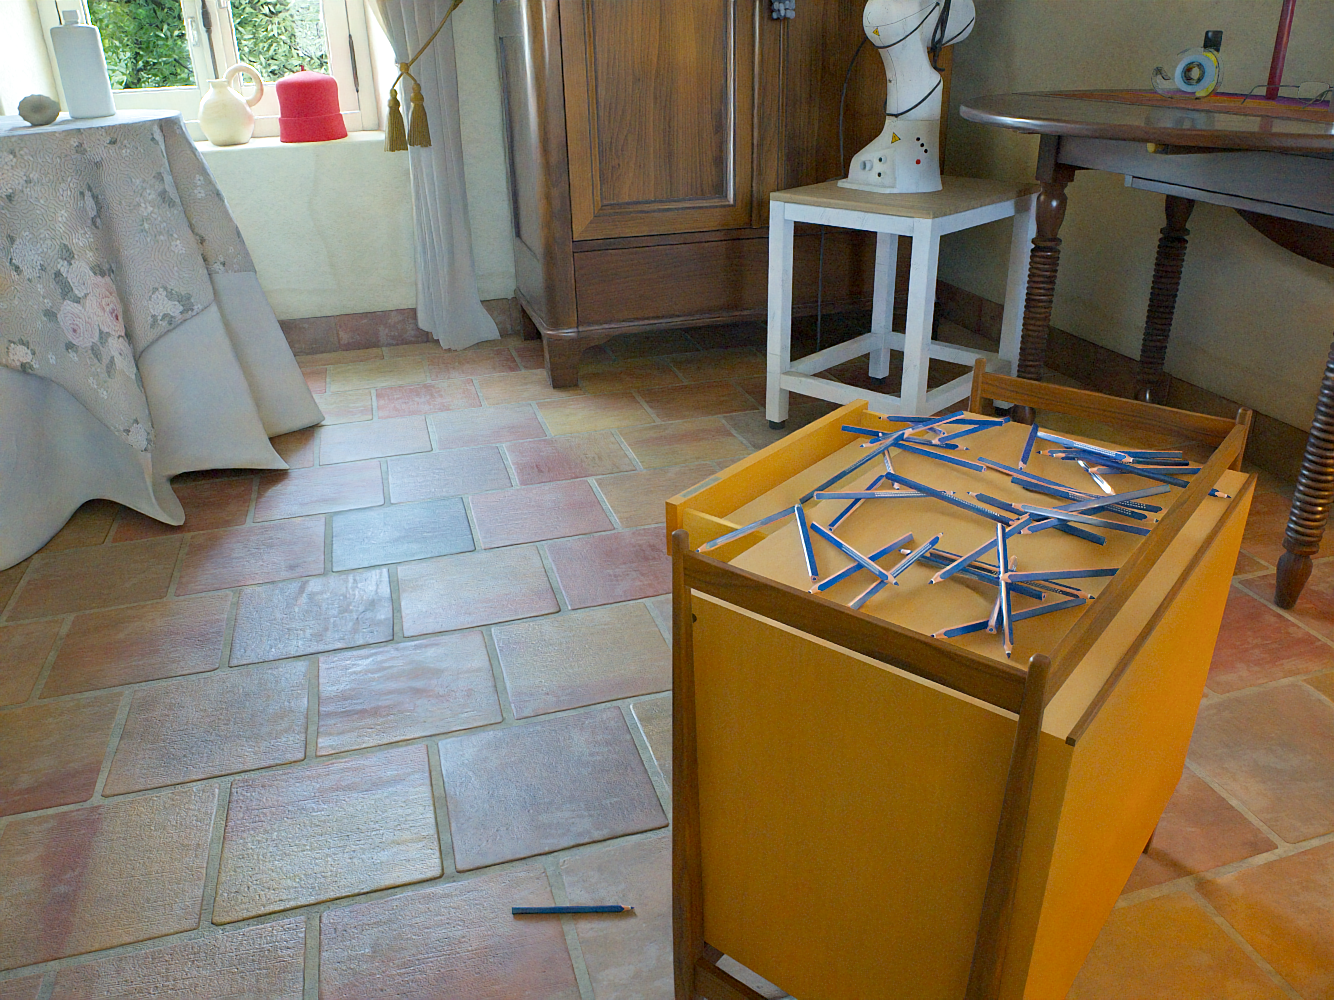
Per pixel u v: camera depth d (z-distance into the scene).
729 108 2.458
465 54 2.755
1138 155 1.707
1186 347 2.223
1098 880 0.782
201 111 2.722
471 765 1.274
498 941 1.024
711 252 2.590
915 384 2.007
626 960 0.999
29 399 1.837
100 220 1.812
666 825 1.171
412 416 2.454
